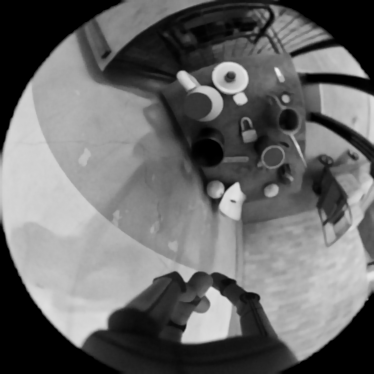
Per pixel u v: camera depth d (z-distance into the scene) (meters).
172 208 0.310
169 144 0.353
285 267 1.200
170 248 0.262
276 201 1.607
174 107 0.332
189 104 0.156
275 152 0.291
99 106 0.129
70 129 0.084
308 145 0.904
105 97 0.137
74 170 0.098
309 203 1.497
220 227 0.695
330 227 1.104
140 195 0.219
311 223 1.415
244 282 1.343
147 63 0.179
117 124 0.176
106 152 0.155
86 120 0.110
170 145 0.357
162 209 0.272
